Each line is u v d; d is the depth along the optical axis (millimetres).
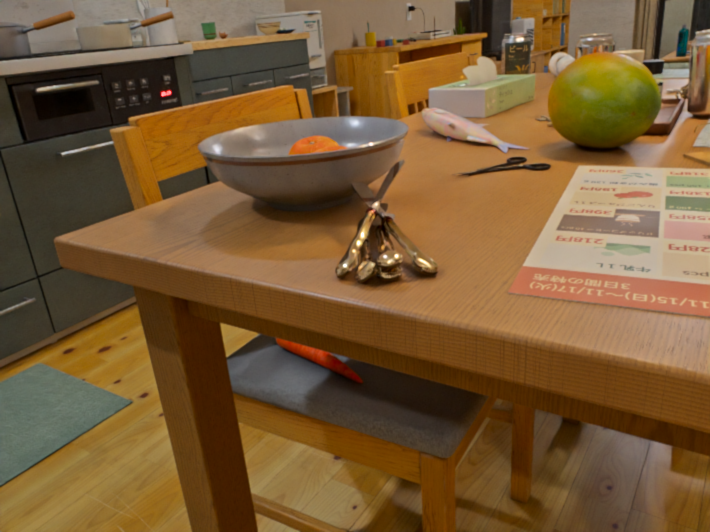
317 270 461
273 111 1015
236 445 719
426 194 635
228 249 521
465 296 399
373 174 575
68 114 1823
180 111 847
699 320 346
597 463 1229
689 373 300
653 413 316
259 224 582
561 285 401
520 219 536
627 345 327
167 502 1220
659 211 524
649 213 521
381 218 488
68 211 1871
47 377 1712
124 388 1634
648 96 683
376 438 742
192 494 722
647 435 391
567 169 686
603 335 338
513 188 630
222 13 3073
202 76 2461
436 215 565
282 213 610
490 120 1035
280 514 911
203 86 2474
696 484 1156
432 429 696
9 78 1666
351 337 417
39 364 1786
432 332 376
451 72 1504
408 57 4659
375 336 404
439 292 407
